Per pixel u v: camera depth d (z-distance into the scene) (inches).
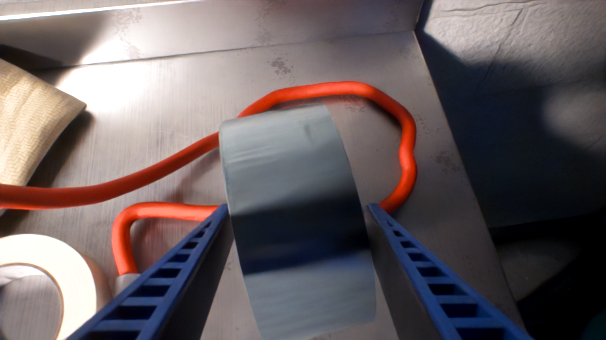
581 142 28.31
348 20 14.78
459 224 11.90
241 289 11.02
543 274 46.52
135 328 3.20
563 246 48.09
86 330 3.16
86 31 13.64
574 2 16.63
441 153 13.06
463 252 11.49
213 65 14.92
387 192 12.41
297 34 15.02
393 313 4.64
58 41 13.84
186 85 14.47
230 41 14.87
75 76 14.69
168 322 3.35
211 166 12.87
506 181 32.75
